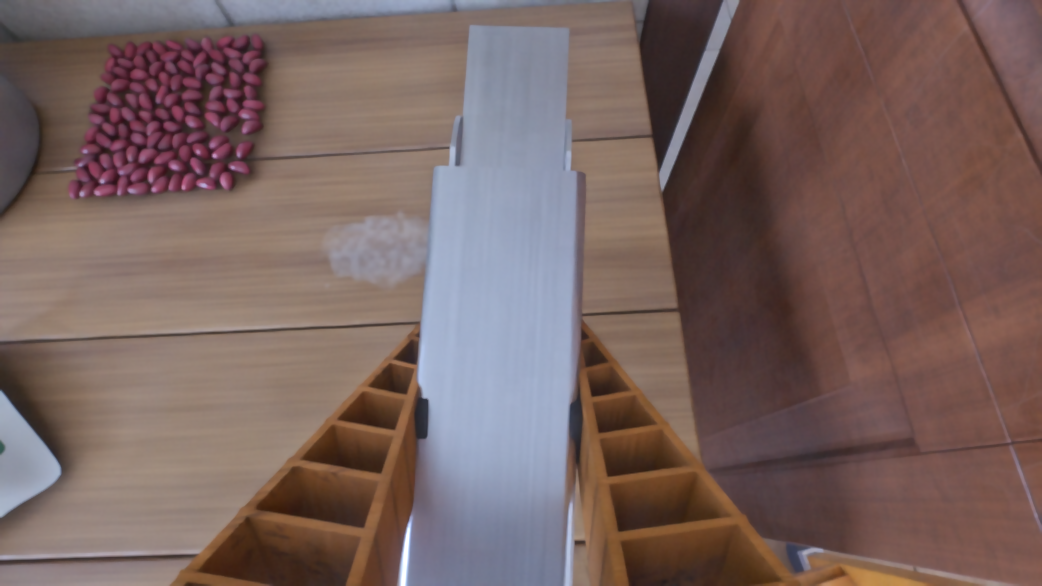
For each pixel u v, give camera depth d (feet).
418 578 0.298
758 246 1.537
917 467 0.959
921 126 0.885
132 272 1.292
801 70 1.231
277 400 1.168
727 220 1.748
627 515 0.260
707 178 1.959
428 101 1.427
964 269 0.822
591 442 0.272
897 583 2.304
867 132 1.021
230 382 1.187
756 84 1.513
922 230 0.902
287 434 1.142
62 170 1.411
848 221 1.103
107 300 1.269
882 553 1.078
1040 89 0.702
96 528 1.094
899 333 0.979
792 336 1.383
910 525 0.989
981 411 0.812
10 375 1.216
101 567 1.068
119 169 1.352
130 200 1.363
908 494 0.988
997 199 0.755
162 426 1.160
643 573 0.232
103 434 1.160
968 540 0.855
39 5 1.509
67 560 1.079
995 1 0.756
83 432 1.163
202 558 0.209
